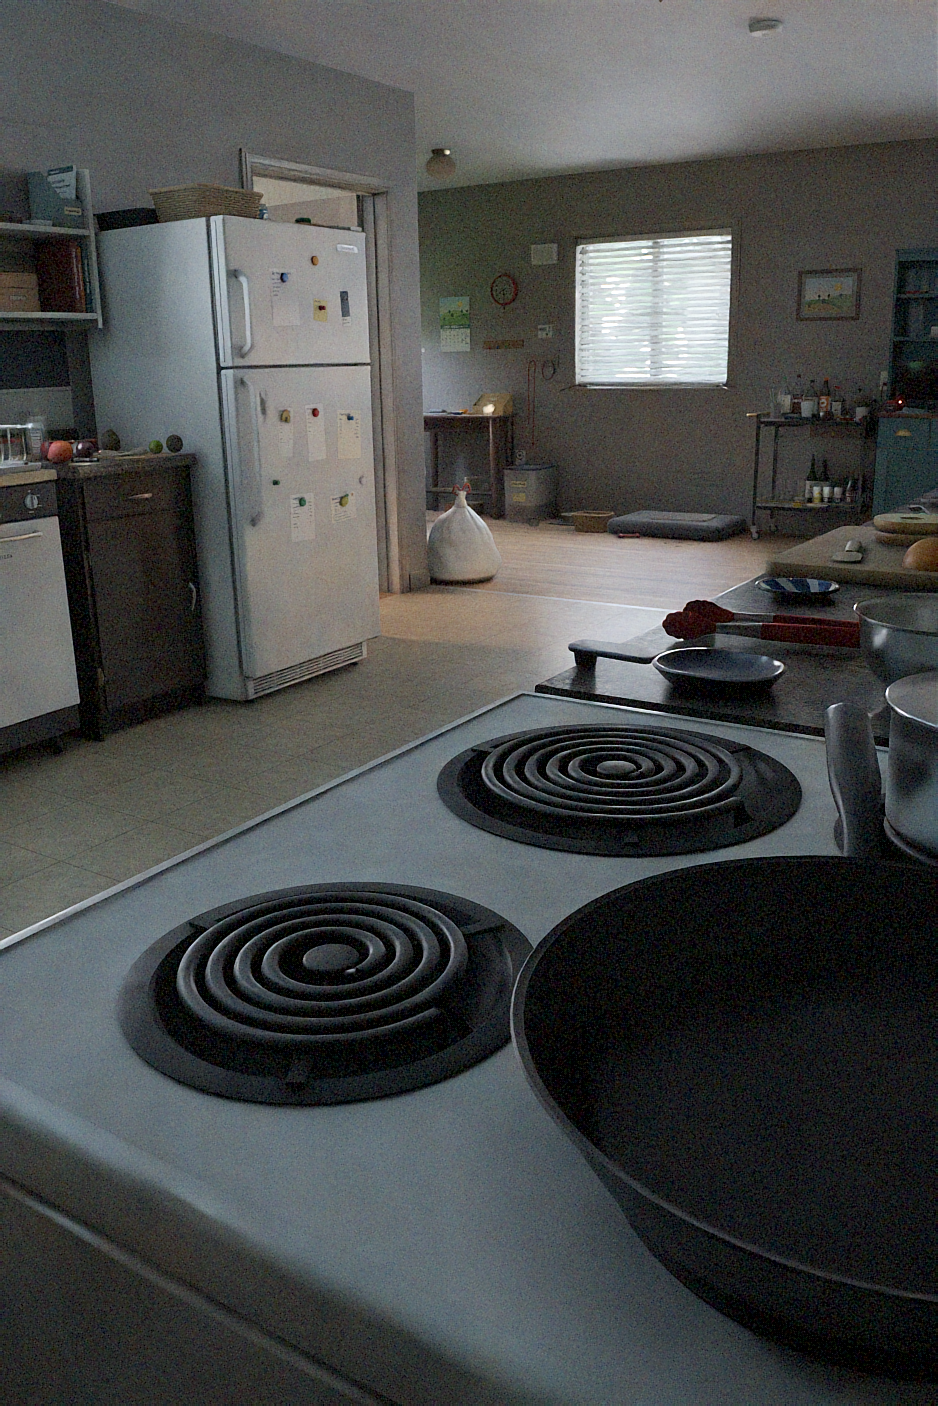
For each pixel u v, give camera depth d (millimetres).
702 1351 320
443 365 9099
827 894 498
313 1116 429
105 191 4122
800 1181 363
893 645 869
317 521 4192
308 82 4925
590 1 4156
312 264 3964
